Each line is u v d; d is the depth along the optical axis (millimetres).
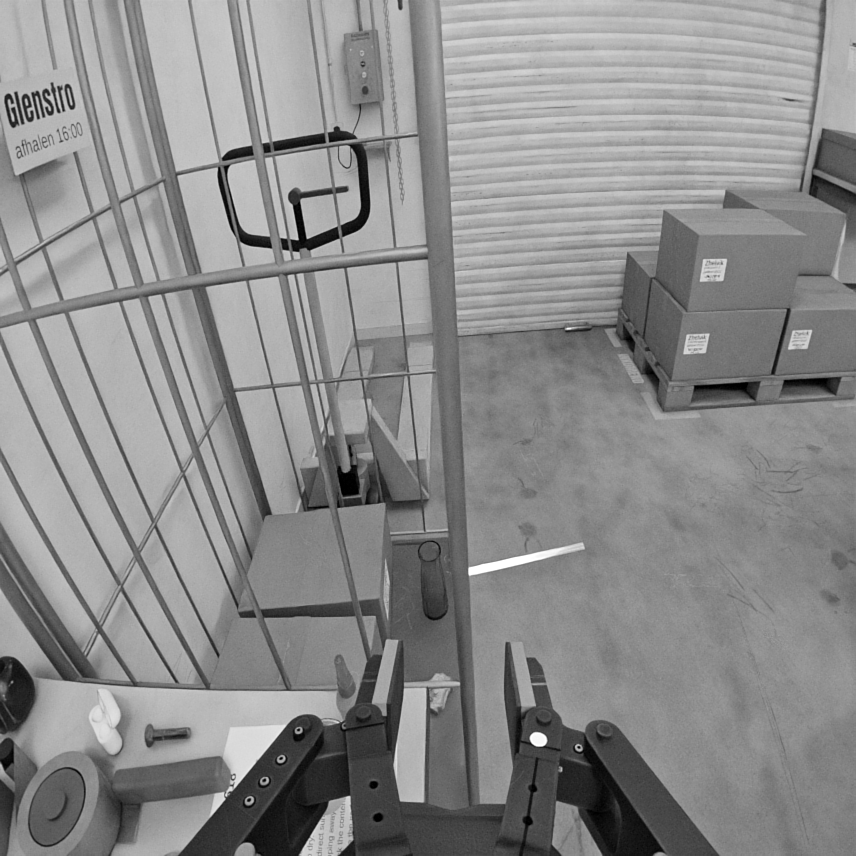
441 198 336
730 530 1721
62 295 694
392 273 2957
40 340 391
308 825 128
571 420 2315
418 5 276
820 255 2277
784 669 1304
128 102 904
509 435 2268
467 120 2492
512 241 2802
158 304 1037
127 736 510
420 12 278
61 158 721
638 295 2569
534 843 97
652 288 2371
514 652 174
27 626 595
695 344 2128
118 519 498
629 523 1800
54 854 363
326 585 1230
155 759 491
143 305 377
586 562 1686
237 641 1121
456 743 1111
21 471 645
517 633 1506
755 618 1443
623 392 2458
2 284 607
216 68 1304
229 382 1292
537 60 2339
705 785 1116
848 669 1262
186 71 1137
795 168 2537
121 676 845
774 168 2546
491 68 2364
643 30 2254
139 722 524
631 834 110
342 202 2742
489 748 1255
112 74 843
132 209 937
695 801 1093
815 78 2279
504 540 1796
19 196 631
